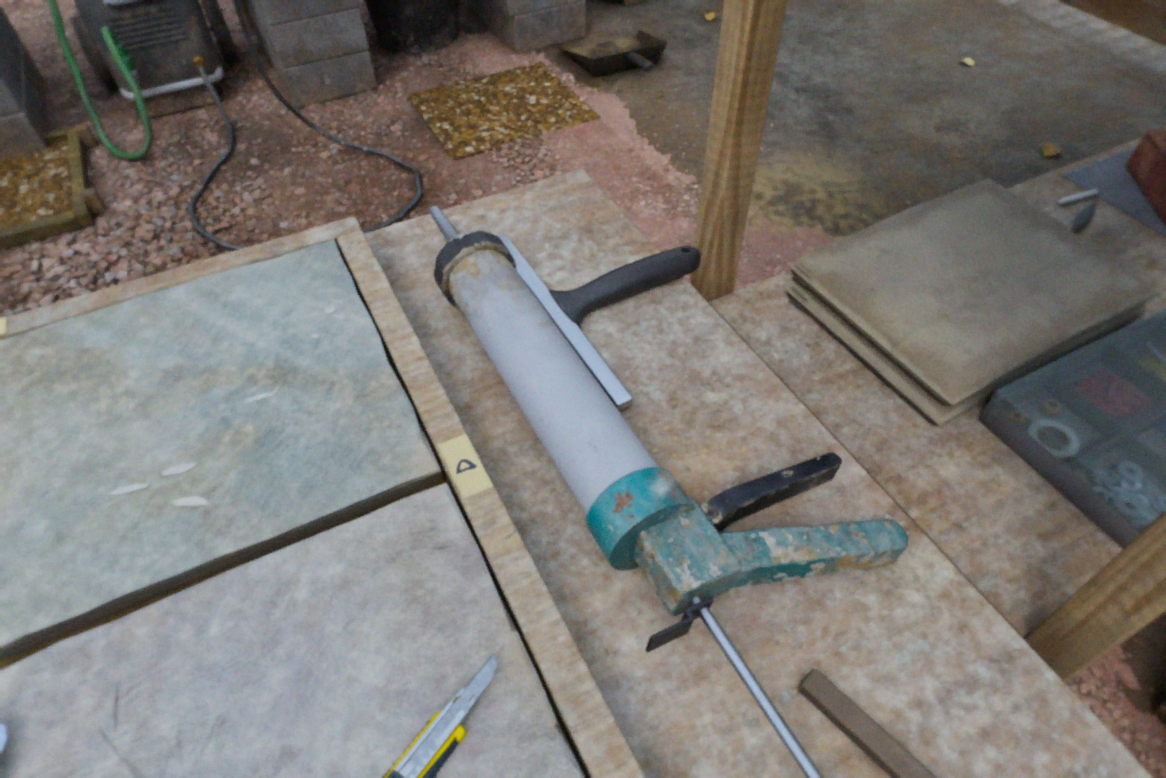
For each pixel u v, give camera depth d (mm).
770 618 472
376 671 405
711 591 451
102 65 1826
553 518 524
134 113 1834
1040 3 2166
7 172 1640
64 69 1995
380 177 1628
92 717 392
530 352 546
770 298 983
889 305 870
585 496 483
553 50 2019
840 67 1924
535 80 1896
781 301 979
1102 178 1151
